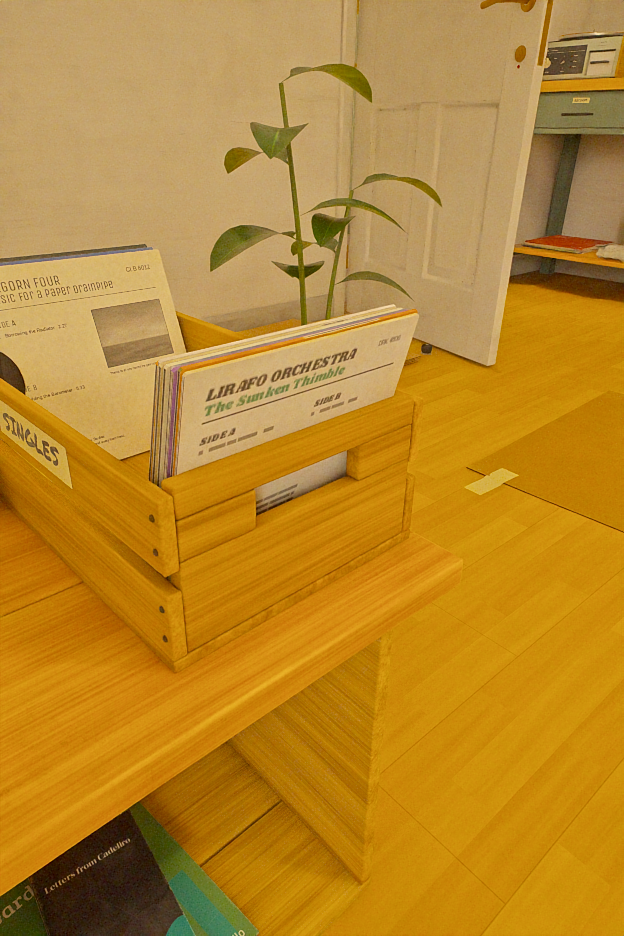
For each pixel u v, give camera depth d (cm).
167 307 65.1
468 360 234.6
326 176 257.1
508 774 85.1
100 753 34.7
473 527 136.8
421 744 88.8
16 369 56.5
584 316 290.7
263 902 69.8
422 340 251.3
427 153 227.0
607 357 239.4
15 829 31.1
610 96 276.0
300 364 37.7
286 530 42.0
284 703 71.7
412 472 158.1
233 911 67.5
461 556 127.5
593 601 116.2
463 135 212.6
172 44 200.7
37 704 37.5
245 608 42.0
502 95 196.4
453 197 222.1
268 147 66.7
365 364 42.3
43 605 45.1
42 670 39.8
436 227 232.2
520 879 73.6
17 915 67.1
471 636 107.6
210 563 38.3
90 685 38.8
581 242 330.1
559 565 125.5
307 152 247.2
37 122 183.8
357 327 39.9
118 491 37.3
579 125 288.0
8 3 170.5
